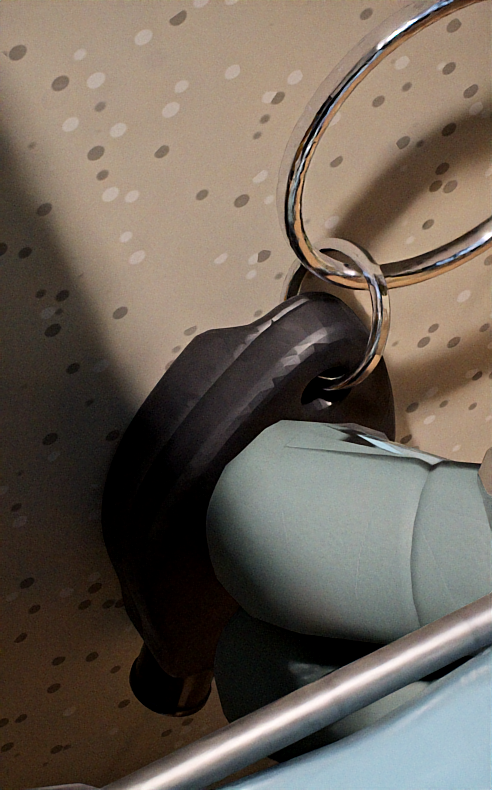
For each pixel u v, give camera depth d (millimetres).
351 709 102
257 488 168
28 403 184
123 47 161
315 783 97
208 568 194
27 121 162
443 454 221
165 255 179
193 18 163
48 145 164
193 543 191
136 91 165
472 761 97
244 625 184
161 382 188
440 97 182
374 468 165
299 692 102
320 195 184
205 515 189
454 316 205
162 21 161
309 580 166
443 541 160
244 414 182
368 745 99
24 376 182
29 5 154
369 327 200
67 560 202
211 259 183
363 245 191
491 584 159
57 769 227
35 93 160
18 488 192
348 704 102
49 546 200
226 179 177
